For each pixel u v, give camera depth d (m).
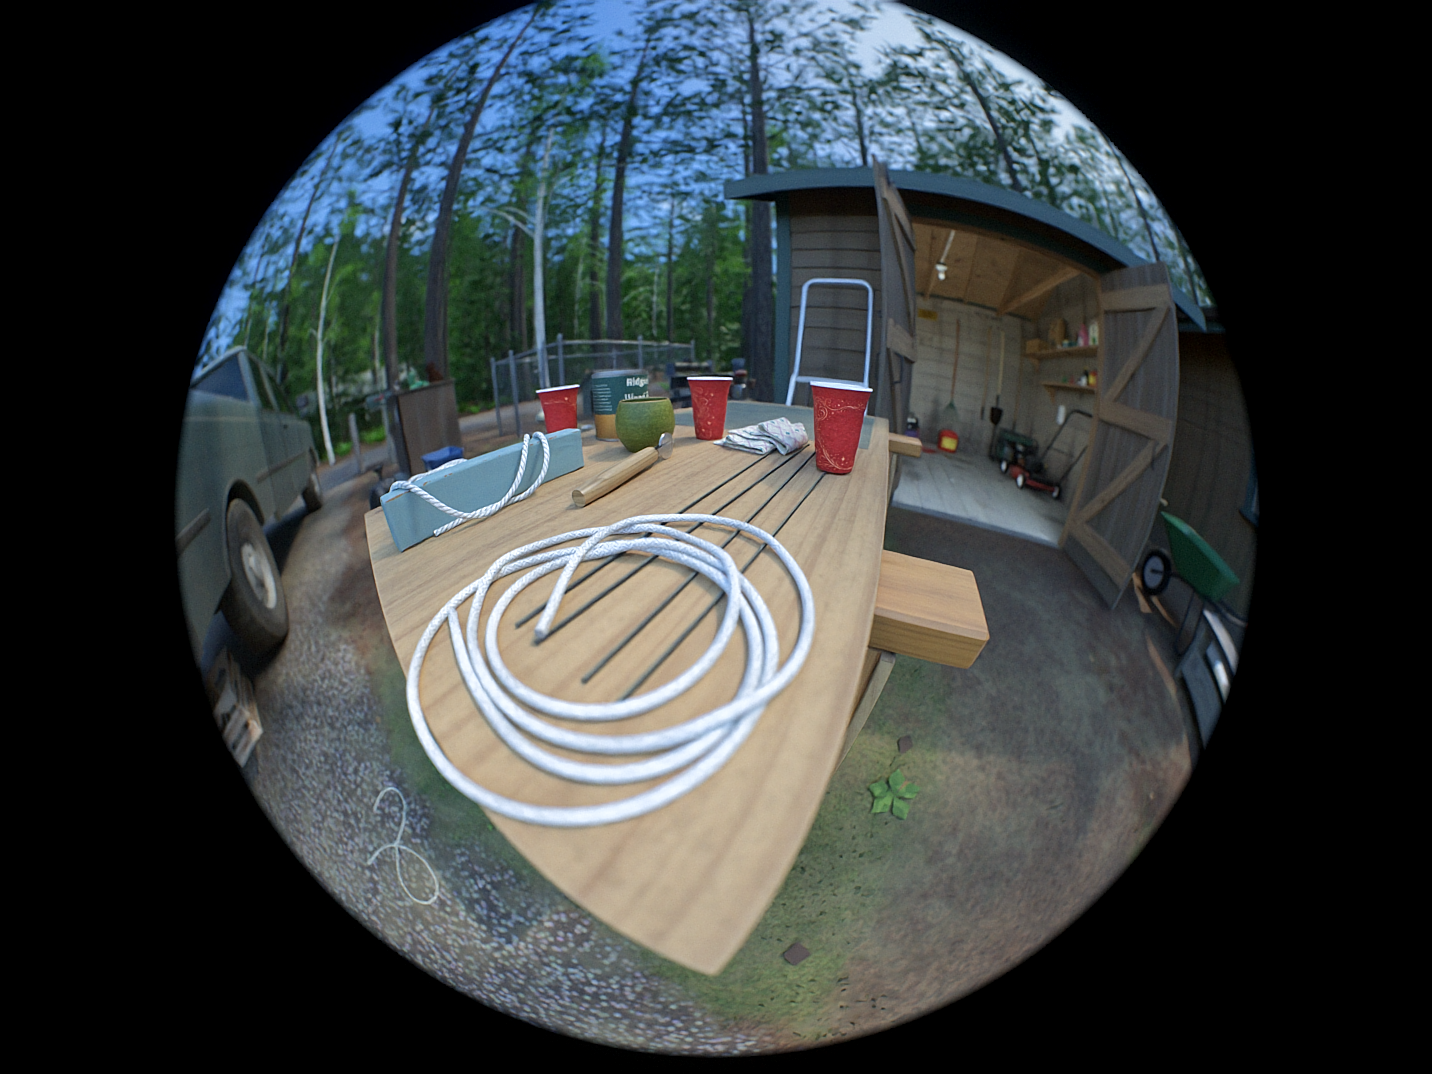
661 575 0.206
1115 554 0.781
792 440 0.480
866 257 1.429
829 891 0.295
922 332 3.572
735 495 0.329
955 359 3.448
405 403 2.150
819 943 0.177
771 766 0.094
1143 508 0.578
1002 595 1.074
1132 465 0.657
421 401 2.316
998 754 0.475
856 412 0.351
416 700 0.090
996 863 0.197
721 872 0.057
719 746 0.098
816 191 1.330
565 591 0.182
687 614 0.173
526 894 0.233
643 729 0.108
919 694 0.736
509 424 5.885
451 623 0.139
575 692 0.121
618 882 0.050
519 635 0.148
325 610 0.750
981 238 1.808
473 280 8.591
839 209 1.336
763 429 0.496
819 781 0.086
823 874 0.337
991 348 3.090
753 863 0.059
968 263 2.335
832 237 1.461
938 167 3.482
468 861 0.248
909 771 0.527
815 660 0.141
